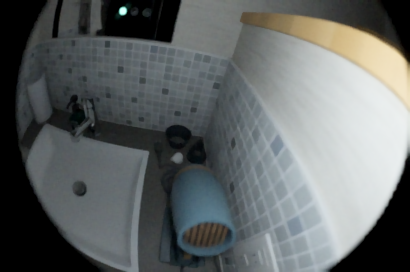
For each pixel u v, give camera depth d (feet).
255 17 0.918
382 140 0.188
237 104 1.071
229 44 1.351
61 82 1.204
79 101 1.395
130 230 0.743
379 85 0.212
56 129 1.066
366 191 0.189
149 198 1.064
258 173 0.669
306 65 0.511
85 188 1.013
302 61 0.534
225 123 1.238
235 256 0.575
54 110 1.308
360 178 0.227
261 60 0.869
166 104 1.595
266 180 0.597
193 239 0.361
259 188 0.631
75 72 1.197
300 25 0.494
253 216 0.605
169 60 1.341
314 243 0.247
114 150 1.274
